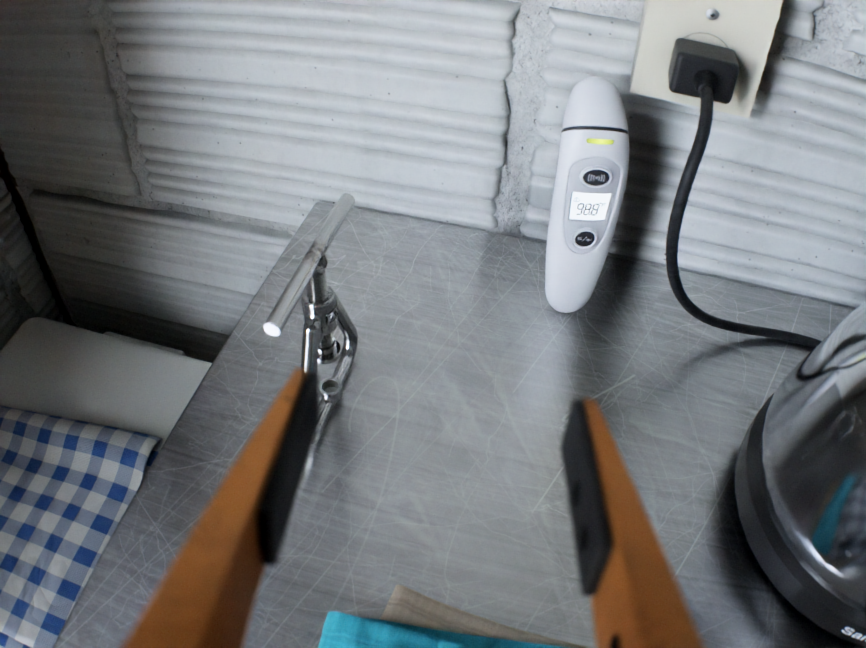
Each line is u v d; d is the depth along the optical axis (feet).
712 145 1.345
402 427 1.241
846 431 0.843
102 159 1.820
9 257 2.076
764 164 1.336
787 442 0.967
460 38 1.336
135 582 0.998
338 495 1.136
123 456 1.686
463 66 1.372
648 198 1.486
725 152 1.346
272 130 1.607
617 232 1.564
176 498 1.113
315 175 1.676
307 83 1.490
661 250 1.574
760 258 1.507
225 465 1.167
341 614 0.949
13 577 1.432
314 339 1.084
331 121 1.547
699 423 1.262
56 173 1.914
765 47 1.069
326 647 0.913
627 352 1.387
